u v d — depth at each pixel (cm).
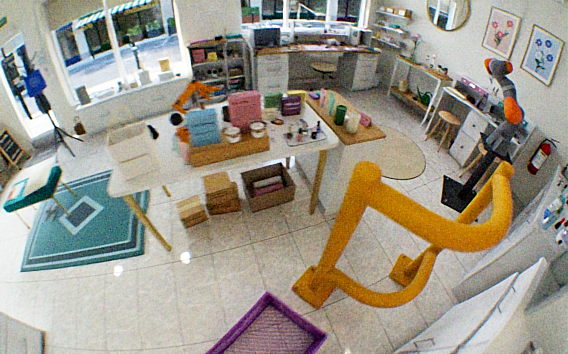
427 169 212.1
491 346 31.8
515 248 70.4
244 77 309.4
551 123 108.8
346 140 120.1
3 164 192.6
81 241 140.9
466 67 202.4
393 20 290.3
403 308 115.3
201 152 96.8
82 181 192.7
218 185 153.7
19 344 44.3
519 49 120.1
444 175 203.9
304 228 163.3
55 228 145.3
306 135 120.4
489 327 42.8
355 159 132.9
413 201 50.7
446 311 108.0
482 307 62.2
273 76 283.6
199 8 230.3
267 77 281.9
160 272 133.1
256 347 102.9
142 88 250.9
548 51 84.1
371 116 288.8
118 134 90.7
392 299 87.4
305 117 135.2
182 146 95.5
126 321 103.9
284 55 266.2
